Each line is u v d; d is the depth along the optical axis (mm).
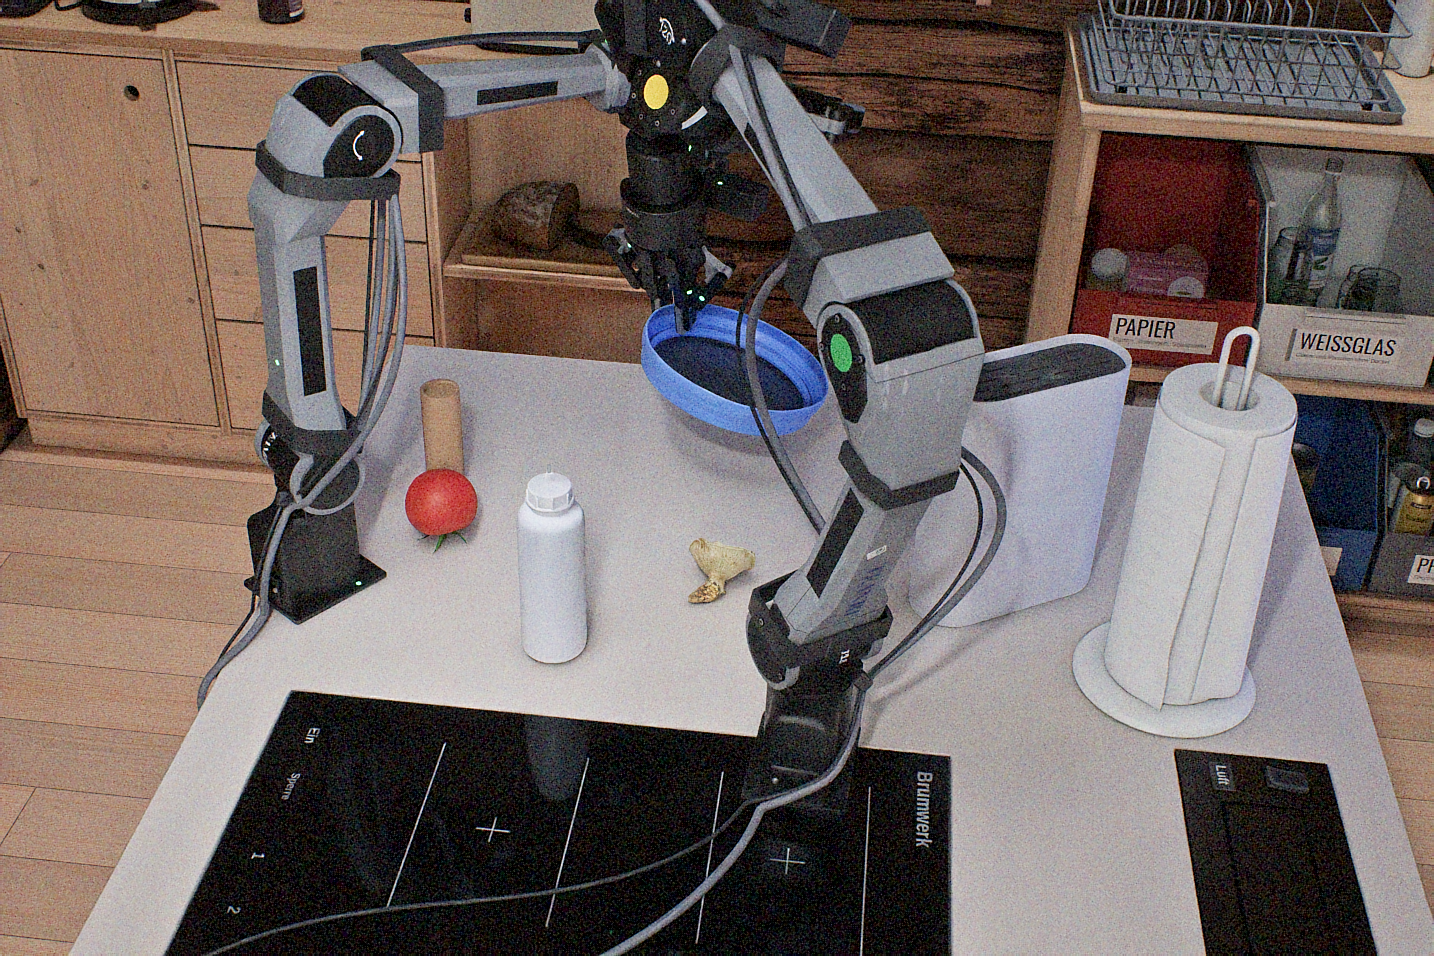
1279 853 1241
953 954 1155
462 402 1717
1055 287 2677
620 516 1563
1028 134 2918
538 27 2672
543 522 1314
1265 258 2640
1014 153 2965
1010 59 2848
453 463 1547
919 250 1039
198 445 3217
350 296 2962
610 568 1498
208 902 1172
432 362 1780
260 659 1383
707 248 1530
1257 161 2791
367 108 1236
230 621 2844
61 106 2820
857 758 1309
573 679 1375
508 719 1333
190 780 1268
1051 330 2680
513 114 2987
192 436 3207
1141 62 2606
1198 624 1306
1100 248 2980
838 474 1631
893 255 1031
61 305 3040
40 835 2437
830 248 1009
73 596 2886
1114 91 2503
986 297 3099
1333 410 3107
